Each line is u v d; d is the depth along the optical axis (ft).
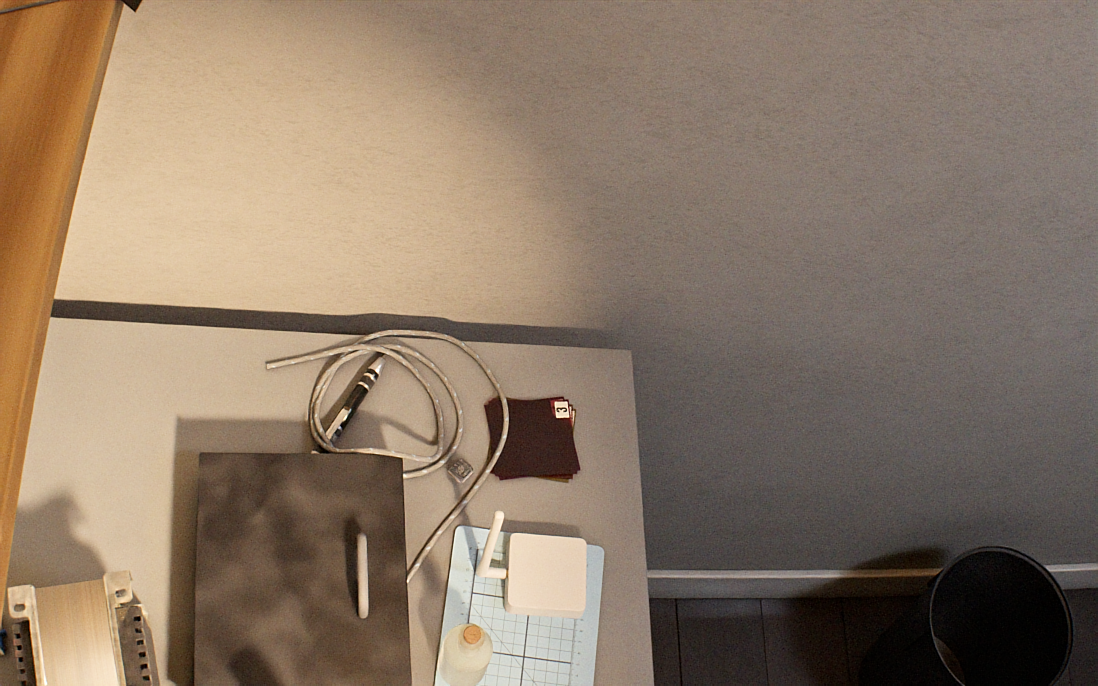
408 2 2.806
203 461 3.318
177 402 3.577
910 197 3.506
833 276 3.851
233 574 3.166
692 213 3.548
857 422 4.736
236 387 3.635
